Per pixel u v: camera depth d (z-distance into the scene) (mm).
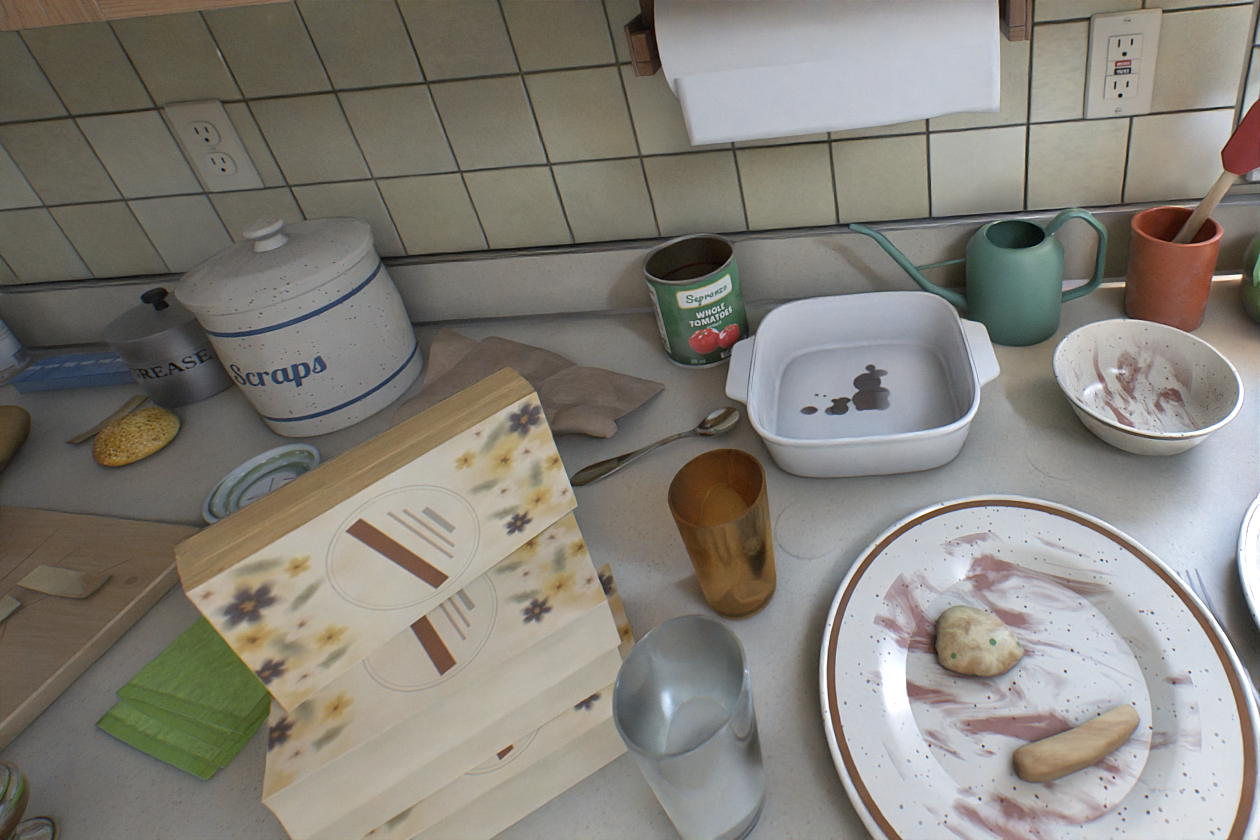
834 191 821
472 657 394
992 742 427
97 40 768
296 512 361
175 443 769
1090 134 768
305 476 385
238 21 751
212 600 335
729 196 825
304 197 851
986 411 681
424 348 879
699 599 540
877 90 592
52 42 772
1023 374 722
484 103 783
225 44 764
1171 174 787
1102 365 688
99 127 819
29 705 508
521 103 781
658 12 578
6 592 594
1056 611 494
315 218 865
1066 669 459
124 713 504
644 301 889
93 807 456
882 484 617
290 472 697
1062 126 765
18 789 420
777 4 568
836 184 812
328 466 388
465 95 779
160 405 827
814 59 583
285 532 352
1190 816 376
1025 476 609
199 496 694
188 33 760
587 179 823
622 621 489
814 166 801
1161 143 770
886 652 473
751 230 845
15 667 531
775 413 700
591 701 443
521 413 428
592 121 787
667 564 570
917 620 498
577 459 683
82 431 805
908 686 460
